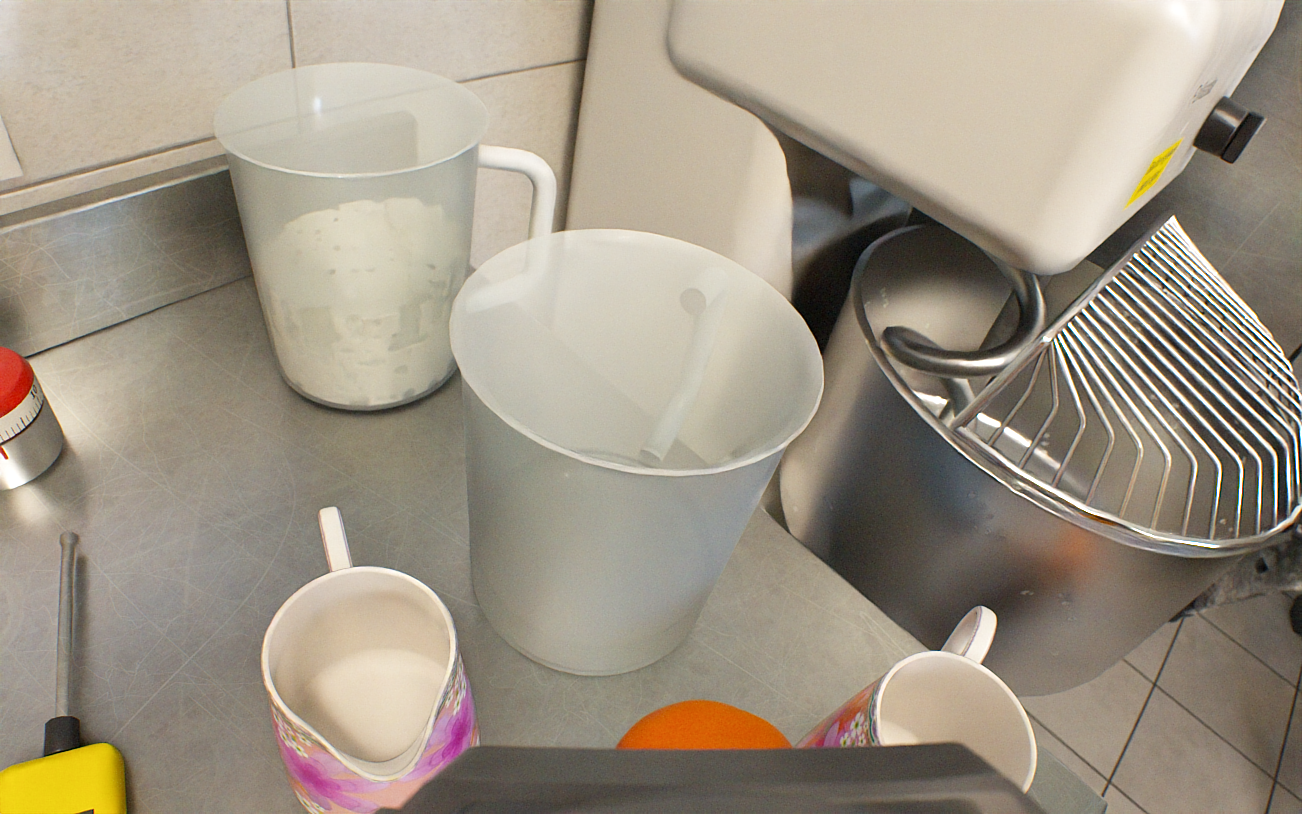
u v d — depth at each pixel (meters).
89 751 0.279
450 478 0.437
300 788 0.279
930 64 0.416
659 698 0.364
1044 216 0.409
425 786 0.115
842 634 0.406
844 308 0.622
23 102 0.378
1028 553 0.487
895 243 0.679
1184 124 0.415
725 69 0.520
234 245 0.508
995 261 0.595
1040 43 0.368
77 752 0.278
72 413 0.419
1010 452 0.845
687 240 0.630
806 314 0.742
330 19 0.479
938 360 0.568
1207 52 0.338
